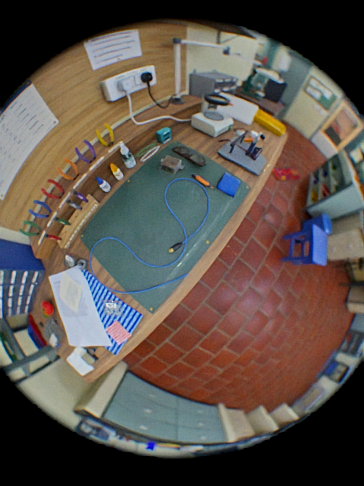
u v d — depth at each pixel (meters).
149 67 0.165
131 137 0.337
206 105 0.345
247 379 0.823
